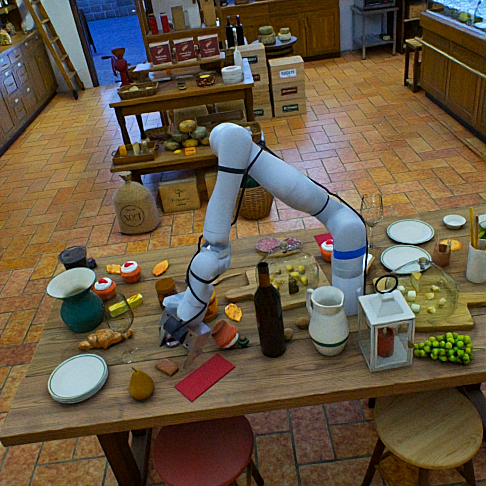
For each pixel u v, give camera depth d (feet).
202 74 13.323
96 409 4.416
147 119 19.081
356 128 15.680
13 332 9.403
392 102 17.235
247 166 4.221
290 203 4.311
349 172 13.194
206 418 4.334
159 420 4.311
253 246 6.278
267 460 6.540
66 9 22.401
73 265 5.677
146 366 4.777
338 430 6.779
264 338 4.546
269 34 17.342
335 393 4.264
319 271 5.558
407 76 18.342
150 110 12.569
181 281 5.794
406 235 6.028
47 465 6.895
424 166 12.941
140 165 11.794
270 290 4.315
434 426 4.984
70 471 6.772
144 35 15.662
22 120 19.446
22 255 11.738
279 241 6.166
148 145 12.501
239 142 3.879
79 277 5.360
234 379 4.504
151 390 4.407
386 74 20.028
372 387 4.252
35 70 21.463
